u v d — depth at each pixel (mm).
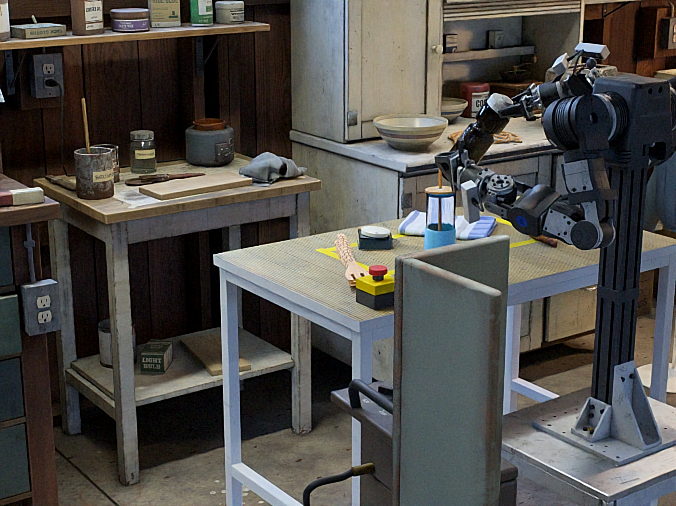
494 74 4502
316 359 4344
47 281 3002
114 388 3365
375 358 3863
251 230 4165
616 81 2405
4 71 3540
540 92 2779
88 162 3275
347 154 3784
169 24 3599
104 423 3826
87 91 3701
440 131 3683
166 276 4015
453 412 254
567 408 2769
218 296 4092
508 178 2458
